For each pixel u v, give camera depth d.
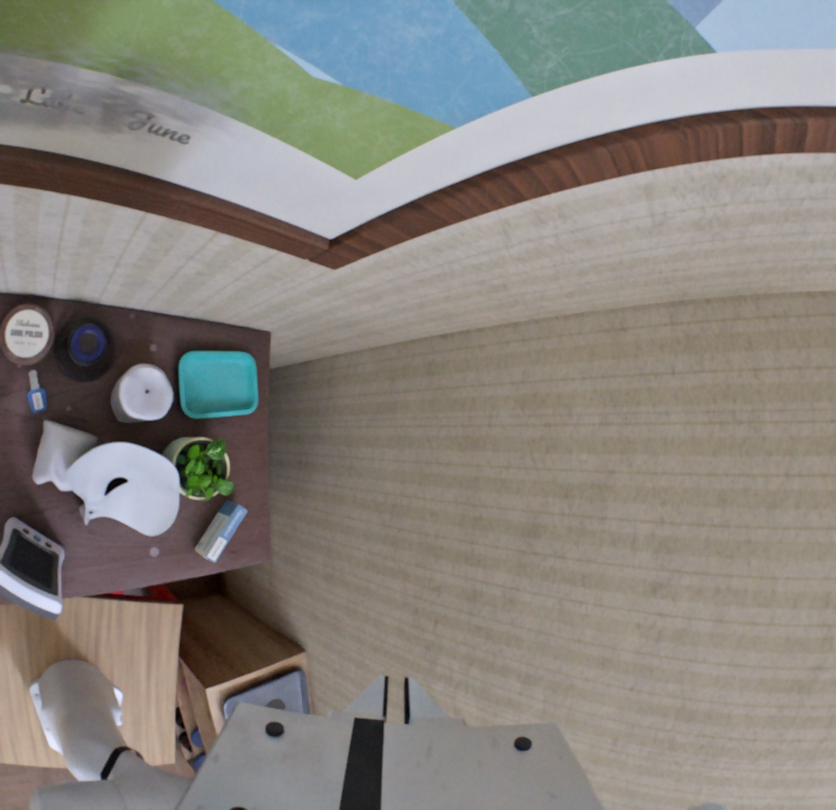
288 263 0.377
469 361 0.657
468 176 0.221
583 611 0.520
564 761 0.093
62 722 0.325
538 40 0.112
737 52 0.084
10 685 0.347
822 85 0.073
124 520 0.451
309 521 0.934
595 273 0.392
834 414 0.317
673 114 0.139
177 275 0.378
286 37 0.110
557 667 0.537
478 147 0.192
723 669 0.380
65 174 0.149
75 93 0.101
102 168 0.163
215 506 0.565
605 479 0.512
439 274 0.418
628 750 0.444
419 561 0.717
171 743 0.566
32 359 0.342
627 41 0.102
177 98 0.131
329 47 0.119
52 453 0.338
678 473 0.449
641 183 0.222
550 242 0.330
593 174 0.193
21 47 0.057
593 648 0.505
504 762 0.094
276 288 0.447
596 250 0.337
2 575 0.228
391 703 0.759
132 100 0.123
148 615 0.588
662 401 0.465
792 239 0.238
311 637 0.940
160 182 0.194
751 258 0.295
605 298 0.469
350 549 0.838
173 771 1.009
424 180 0.227
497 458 0.621
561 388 0.556
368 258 0.375
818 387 0.331
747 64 0.087
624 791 0.430
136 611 0.572
